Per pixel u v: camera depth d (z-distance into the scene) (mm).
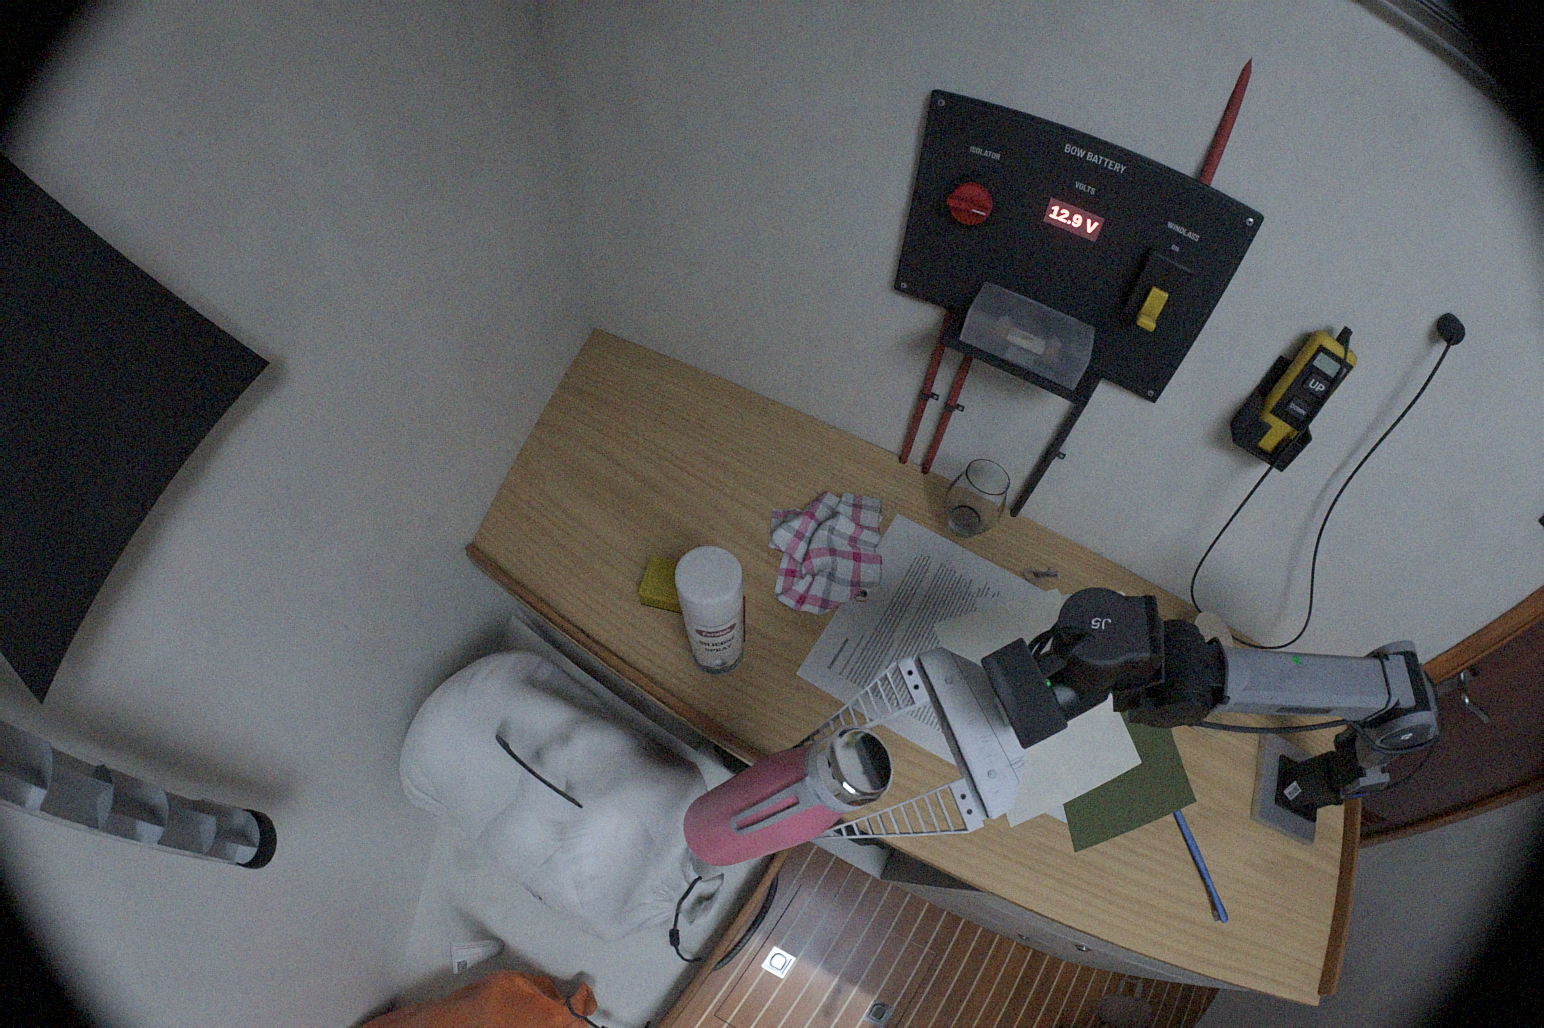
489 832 460
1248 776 507
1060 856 478
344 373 432
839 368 791
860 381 786
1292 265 335
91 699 175
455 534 678
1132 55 305
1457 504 307
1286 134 264
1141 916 420
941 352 654
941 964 964
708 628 502
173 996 160
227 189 243
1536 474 206
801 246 670
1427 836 536
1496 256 165
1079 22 310
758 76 514
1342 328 331
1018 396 648
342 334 418
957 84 418
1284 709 279
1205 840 464
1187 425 523
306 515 406
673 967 546
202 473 282
